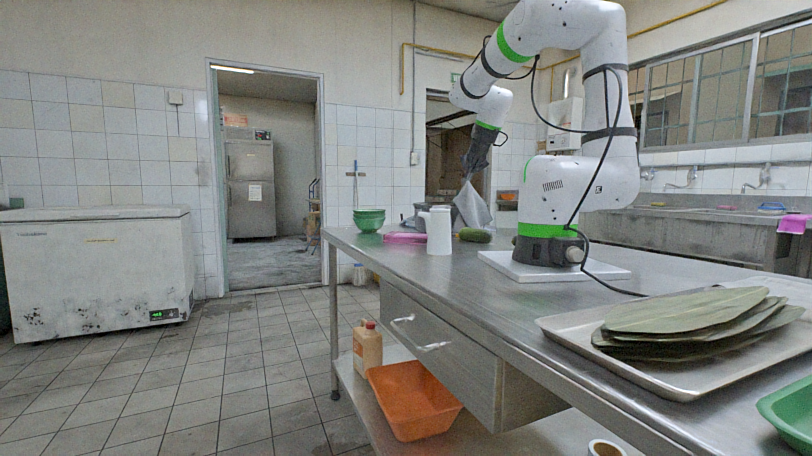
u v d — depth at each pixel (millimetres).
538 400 543
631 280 744
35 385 1764
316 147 6894
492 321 516
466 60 3939
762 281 716
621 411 331
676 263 910
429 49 3668
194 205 2977
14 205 2490
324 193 3438
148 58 2738
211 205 3031
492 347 502
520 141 4392
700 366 389
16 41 2422
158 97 2791
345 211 3539
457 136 6917
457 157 6950
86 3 2552
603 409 347
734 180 2706
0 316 2272
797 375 373
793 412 297
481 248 1108
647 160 3279
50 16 2480
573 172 776
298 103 6752
